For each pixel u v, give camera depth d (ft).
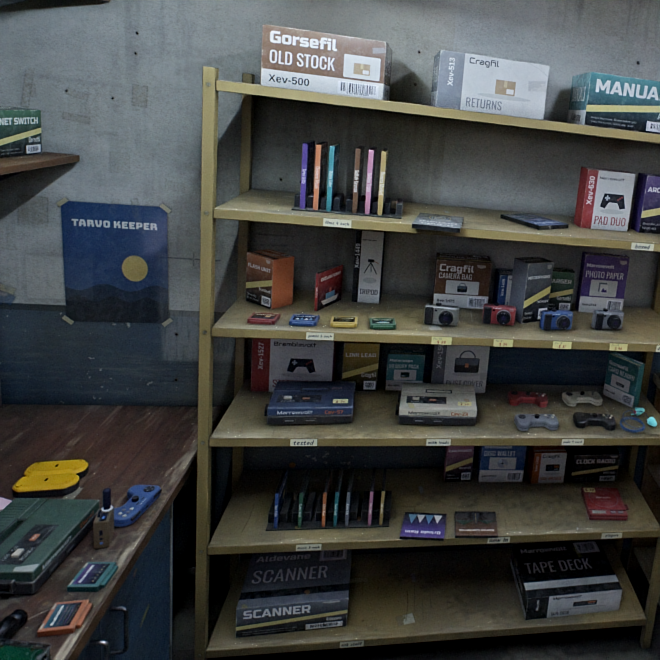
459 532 6.658
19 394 6.646
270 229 6.836
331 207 5.872
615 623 7.313
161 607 5.799
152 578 5.510
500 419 6.878
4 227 6.285
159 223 6.574
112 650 4.766
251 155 6.573
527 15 6.938
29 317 6.509
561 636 7.514
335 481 7.324
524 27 6.959
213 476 7.188
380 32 6.651
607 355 8.052
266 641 6.474
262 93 5.306
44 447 5.970
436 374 7.291
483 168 7.195
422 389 6.924
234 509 6.633
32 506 4.887
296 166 6.756
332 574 7.014
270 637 6.527
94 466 5.781
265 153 6.661
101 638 4.578
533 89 5.966
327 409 6.279
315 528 6.480
